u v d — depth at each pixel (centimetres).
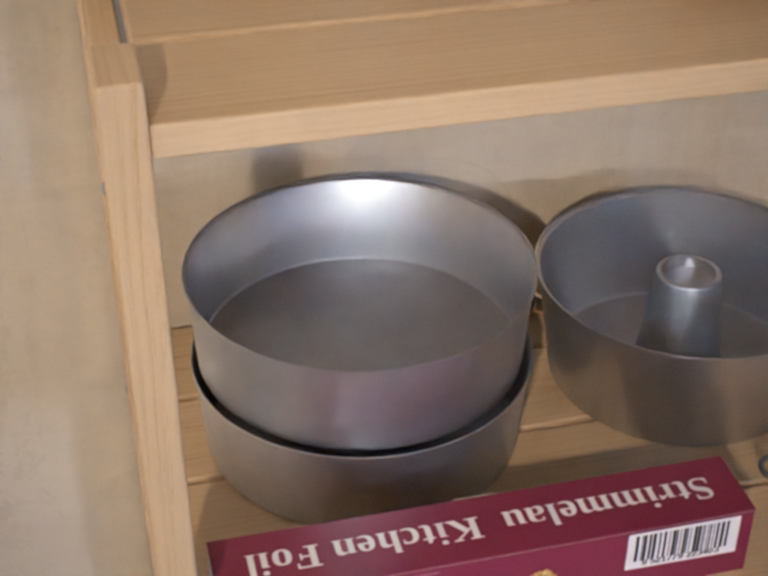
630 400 89.3
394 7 65.2
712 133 105.9
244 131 56.3
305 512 83.9
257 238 93.8
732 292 103.3
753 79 60.7
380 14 64.5
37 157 93.8
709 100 104.2
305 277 95.6
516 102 58.5
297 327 90.8
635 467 89.1
